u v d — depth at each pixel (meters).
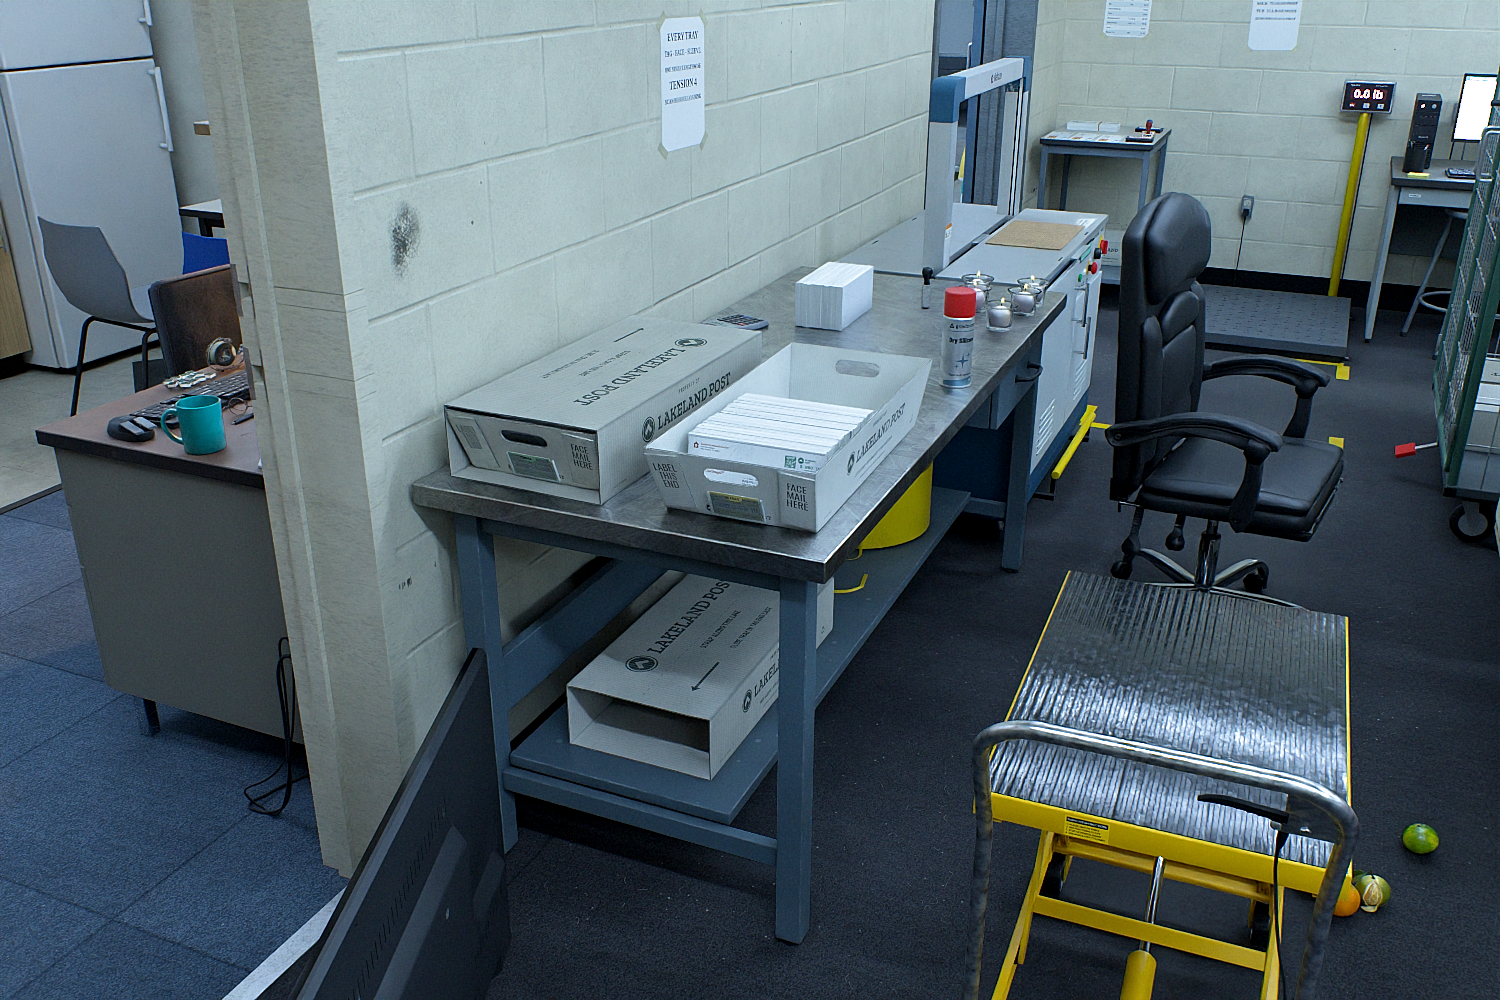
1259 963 2.043
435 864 1.873
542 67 2.446
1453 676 3.237
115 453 2.607
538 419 2.167
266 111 1.965
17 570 3.762
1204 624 2.147
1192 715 1.894
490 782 2.176
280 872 2.549
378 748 2.379
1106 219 4.458
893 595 3.141
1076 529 4.039
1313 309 6.139
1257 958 2.046
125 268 5.557
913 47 4.432
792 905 2.320
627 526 2.109
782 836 2.272
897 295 3.464
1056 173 6.852
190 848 2.616
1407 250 6.190
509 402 2.247
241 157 1.999
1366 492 4.314
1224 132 6.457
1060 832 1.703
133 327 4.537
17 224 5.195
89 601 2.840
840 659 2.859
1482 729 3.019
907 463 2.354
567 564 2.834
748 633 2.690
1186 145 6.548
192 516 2.604
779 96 3.470
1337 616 2.172
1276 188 6.453
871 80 4.104
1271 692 1.953
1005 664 3.286
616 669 2.556
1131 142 6.087
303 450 2.186
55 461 4.545
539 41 2.423
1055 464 4.538
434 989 1.814
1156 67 6.476
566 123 2.551
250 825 2.684
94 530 2.744
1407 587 3.681
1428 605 3.582
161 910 2.449
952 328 2.703
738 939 2.381
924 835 2.658
